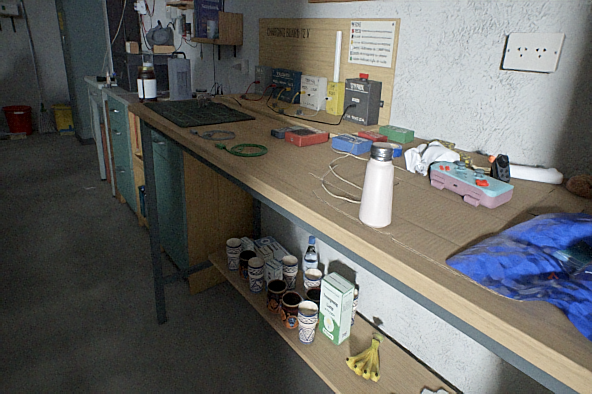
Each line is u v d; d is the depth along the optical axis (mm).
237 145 988
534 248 526
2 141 4193
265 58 1754
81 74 4062
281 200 719
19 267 2079
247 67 1941
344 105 1312
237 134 1108
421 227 607
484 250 522
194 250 1885
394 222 618
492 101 1017
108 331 1678
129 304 1850
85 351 1569
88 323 1716
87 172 3471
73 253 2233
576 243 563
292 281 1634
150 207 1565
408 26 1182
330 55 1419
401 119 1258
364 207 593
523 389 1078
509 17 954
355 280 1563
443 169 766
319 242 1713
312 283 1521
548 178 844
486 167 934
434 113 1159
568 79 879
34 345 1586
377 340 1317
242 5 1904
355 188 749
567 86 882
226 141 1030
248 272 1599
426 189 768
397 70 1240
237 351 1618
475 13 1016
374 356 1270
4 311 1763
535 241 571
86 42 4022
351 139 1016
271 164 869
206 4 1986
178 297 1921
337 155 966
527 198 753
